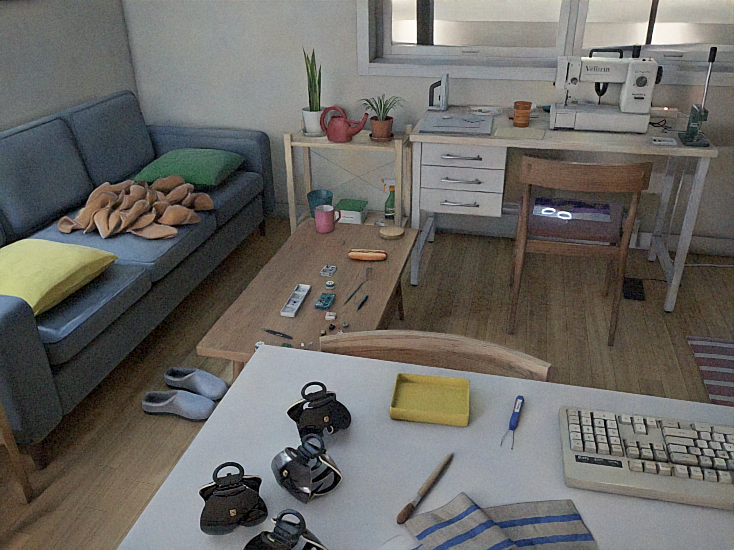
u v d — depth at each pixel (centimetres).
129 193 275.8
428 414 103.4
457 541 82.1
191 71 355.3
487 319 276.6
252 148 327.5
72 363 202.2
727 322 271.6
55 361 193.3
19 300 178.1
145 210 257.7
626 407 107.2
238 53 344.0
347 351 128.5
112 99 310.6
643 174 224.1
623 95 260.3
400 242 249.3
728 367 241.4
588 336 263.5
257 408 108.4
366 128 345.5
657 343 258.2
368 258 234.0
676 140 253.7
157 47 353.8
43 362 186.2
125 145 313.0
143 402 221.4
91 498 189.5
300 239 253.3
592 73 259.2
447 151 269.3
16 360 176.1
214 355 185.8
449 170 272.9
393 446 99.7
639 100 257.4
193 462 97.2
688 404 107.7
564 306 285.5
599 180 224.6
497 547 80.8
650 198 325.5
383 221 340.6
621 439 97.7
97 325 207.5
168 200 267.6
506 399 109.6
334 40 328.3
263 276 225.2
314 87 312.6
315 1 321.7
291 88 345.6
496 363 123.7
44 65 296.4
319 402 98.0
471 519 85.2
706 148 243.3
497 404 108.4
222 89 355.7
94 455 205.7
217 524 82.8
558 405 107.9
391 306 260.2
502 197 274.7
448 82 303.2
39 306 193.5
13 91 280.0
